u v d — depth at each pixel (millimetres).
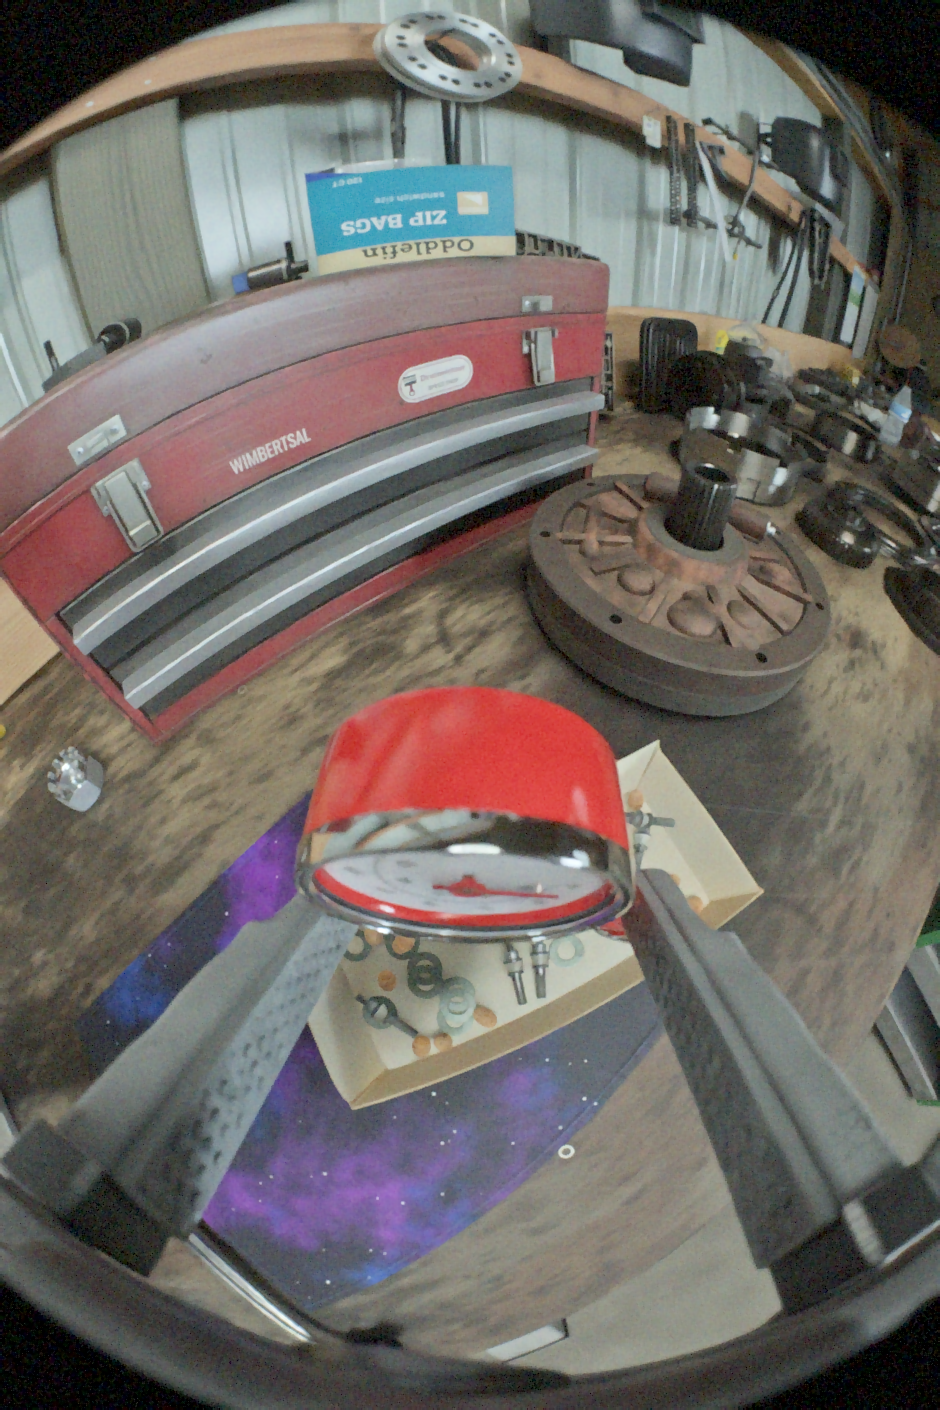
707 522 279
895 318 1294
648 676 279
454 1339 75
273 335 180
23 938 216
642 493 376
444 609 381
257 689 344
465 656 351
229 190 210
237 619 286
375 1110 180
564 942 232
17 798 290
